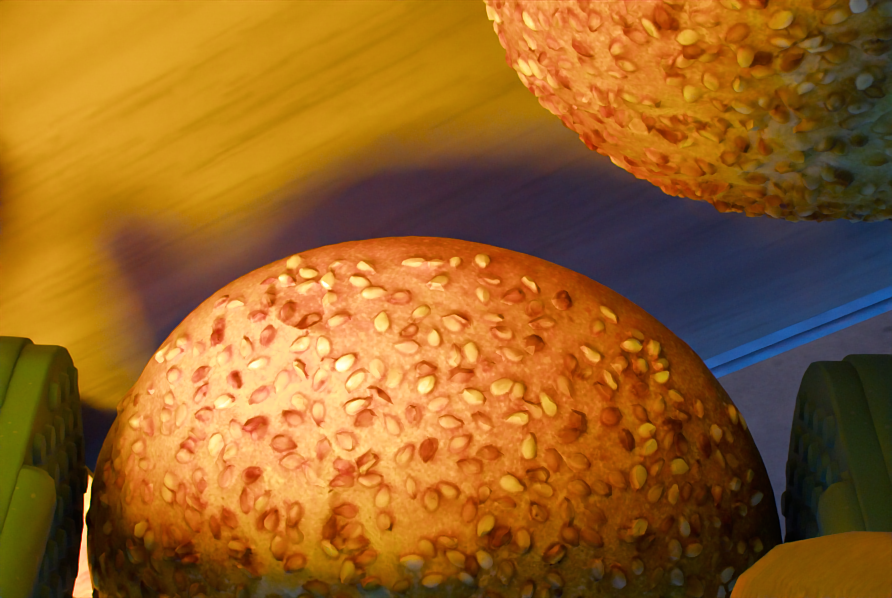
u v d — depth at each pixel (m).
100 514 0.197
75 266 0.246
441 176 0.232
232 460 0.183
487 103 0.221
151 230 0.240
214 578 0.185
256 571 0.183
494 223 0.240
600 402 0.184
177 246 0.242
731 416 0.195
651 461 0.185
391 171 0.231
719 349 0.264
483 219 0.239
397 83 0.218
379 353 0.182
